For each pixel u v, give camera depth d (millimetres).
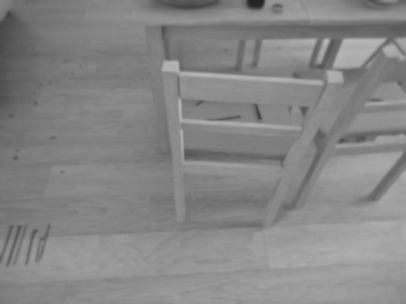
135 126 1796
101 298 1241
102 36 2323
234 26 1169
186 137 1139
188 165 1124
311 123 878
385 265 1359
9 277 1277
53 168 1604
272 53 2266
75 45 2244
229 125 921
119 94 1952
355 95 957
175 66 753
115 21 2451
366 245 1411
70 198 1503
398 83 1430
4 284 1260
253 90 787
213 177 1603
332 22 1129
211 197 1533
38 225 1415
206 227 1437
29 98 1904
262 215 1483
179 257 1349
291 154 1027
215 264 1336
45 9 2523
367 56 2284
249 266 1336
